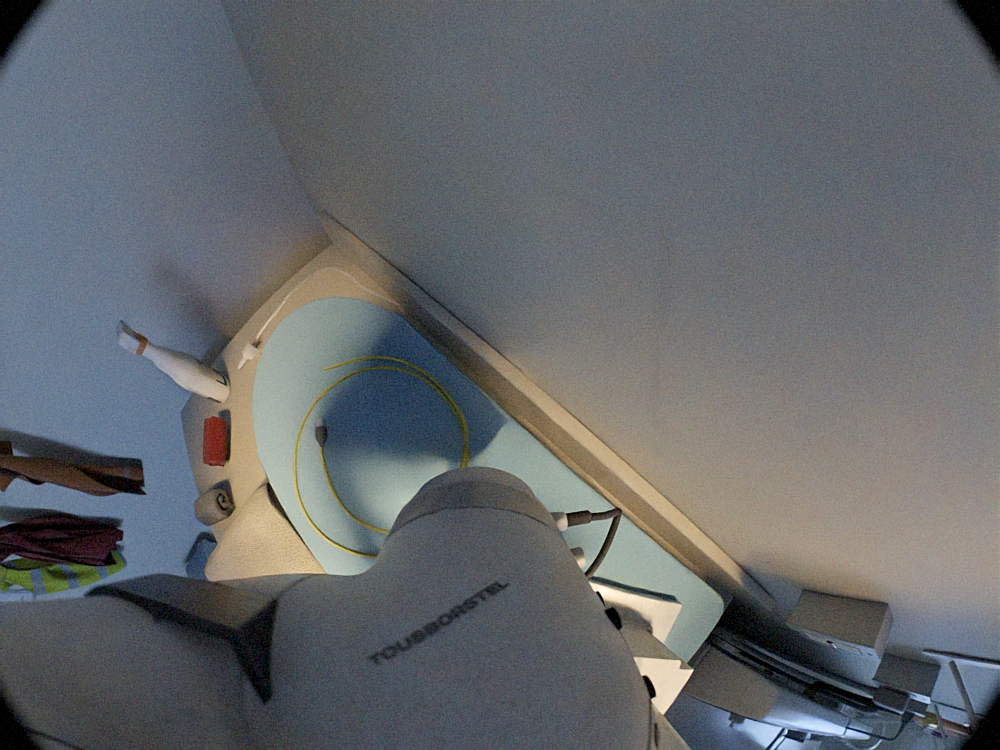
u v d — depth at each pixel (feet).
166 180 0.462
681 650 0.535
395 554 0.191
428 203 0.568
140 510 0.941
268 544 0.772
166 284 0.832
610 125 0.195
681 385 0.413
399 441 0.871
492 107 0.258
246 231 1.218
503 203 0.414
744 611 0.974
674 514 0.749
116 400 0.644
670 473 0.654
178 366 0.797
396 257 1.050
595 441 0.856
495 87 0.226
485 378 1.162
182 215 0.703
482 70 0.209
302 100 0.467
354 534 0.741
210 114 0.433
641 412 0.573
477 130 0.309
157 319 0.864
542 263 0.470
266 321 1.406
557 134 0.245
